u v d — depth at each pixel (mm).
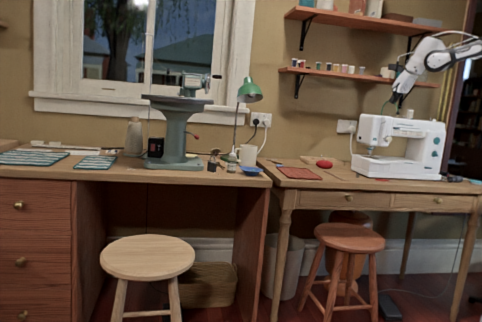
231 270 1889
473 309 1904
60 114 1737
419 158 1675
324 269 2157
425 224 2256
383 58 1995
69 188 1234
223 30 1894
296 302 1838
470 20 2017
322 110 1985
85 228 1400
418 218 2237
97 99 1724
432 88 2087
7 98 1679
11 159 1284
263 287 1883
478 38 1459
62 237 1261
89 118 1766
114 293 1770
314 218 2100
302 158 1915
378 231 2199
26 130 1721
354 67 1973
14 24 1627
